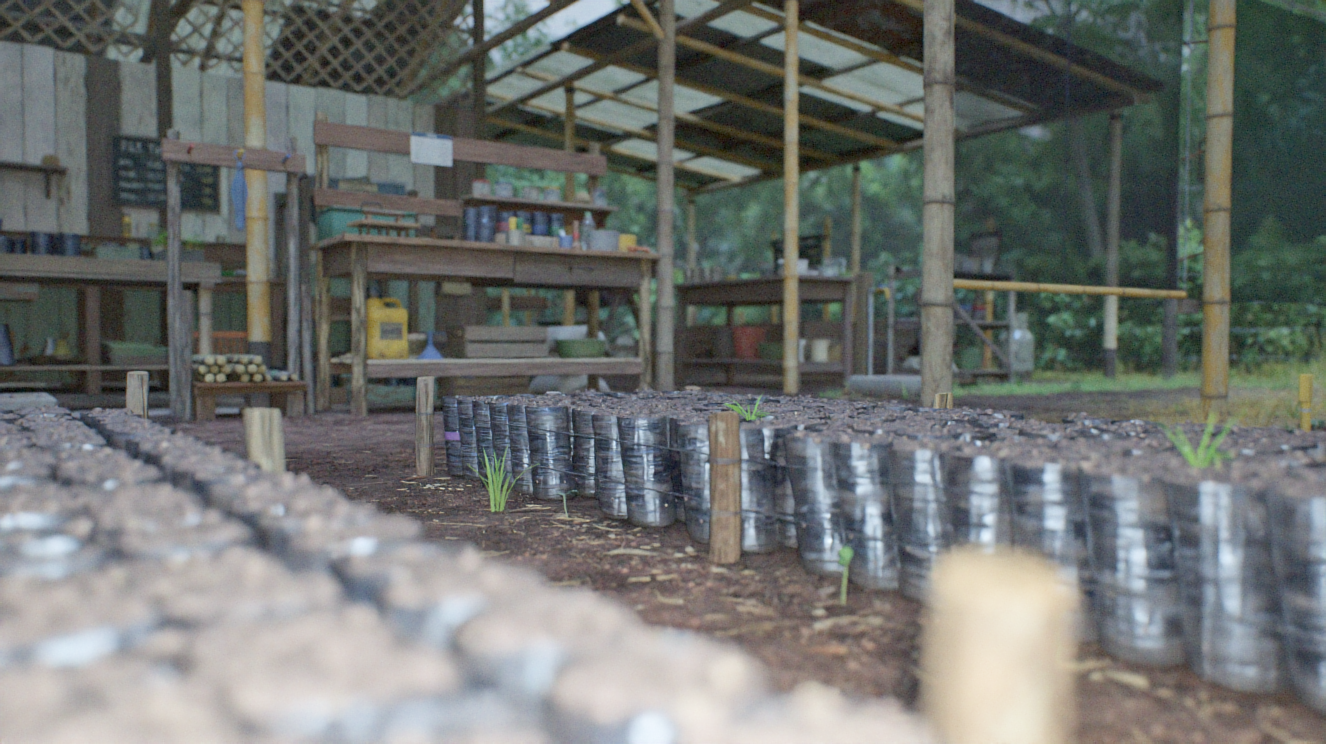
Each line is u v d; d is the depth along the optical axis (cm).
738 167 1292.0
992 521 115.3
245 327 734.8
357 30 948.8
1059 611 33.7
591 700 36.2
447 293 818.6
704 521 159.8
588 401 231.1
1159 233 414.6
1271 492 90.5
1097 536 103.4
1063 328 1073.0
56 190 669.7
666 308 610.1
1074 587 107.1
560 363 501.4
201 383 417.6
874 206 4125.4
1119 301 1054.5
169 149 433.6
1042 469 108.8
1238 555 93.0
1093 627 107.1
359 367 445.2
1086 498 104.9
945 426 166.6
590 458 208.0
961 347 813.9
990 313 956.1
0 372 655.0
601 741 35.5
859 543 130.9
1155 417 454.2
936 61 326.0
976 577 34.8
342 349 773.3
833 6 749.0
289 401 440.2
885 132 1077.2
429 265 463.0
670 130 609.2
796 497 141.1
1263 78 455.8
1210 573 94.0
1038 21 369.2
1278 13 461.4
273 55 976.3
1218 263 419.8
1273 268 464.8
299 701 36.7
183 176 708.9
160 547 65.6
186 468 104.4
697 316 1678.7
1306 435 139.5
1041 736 33.4
